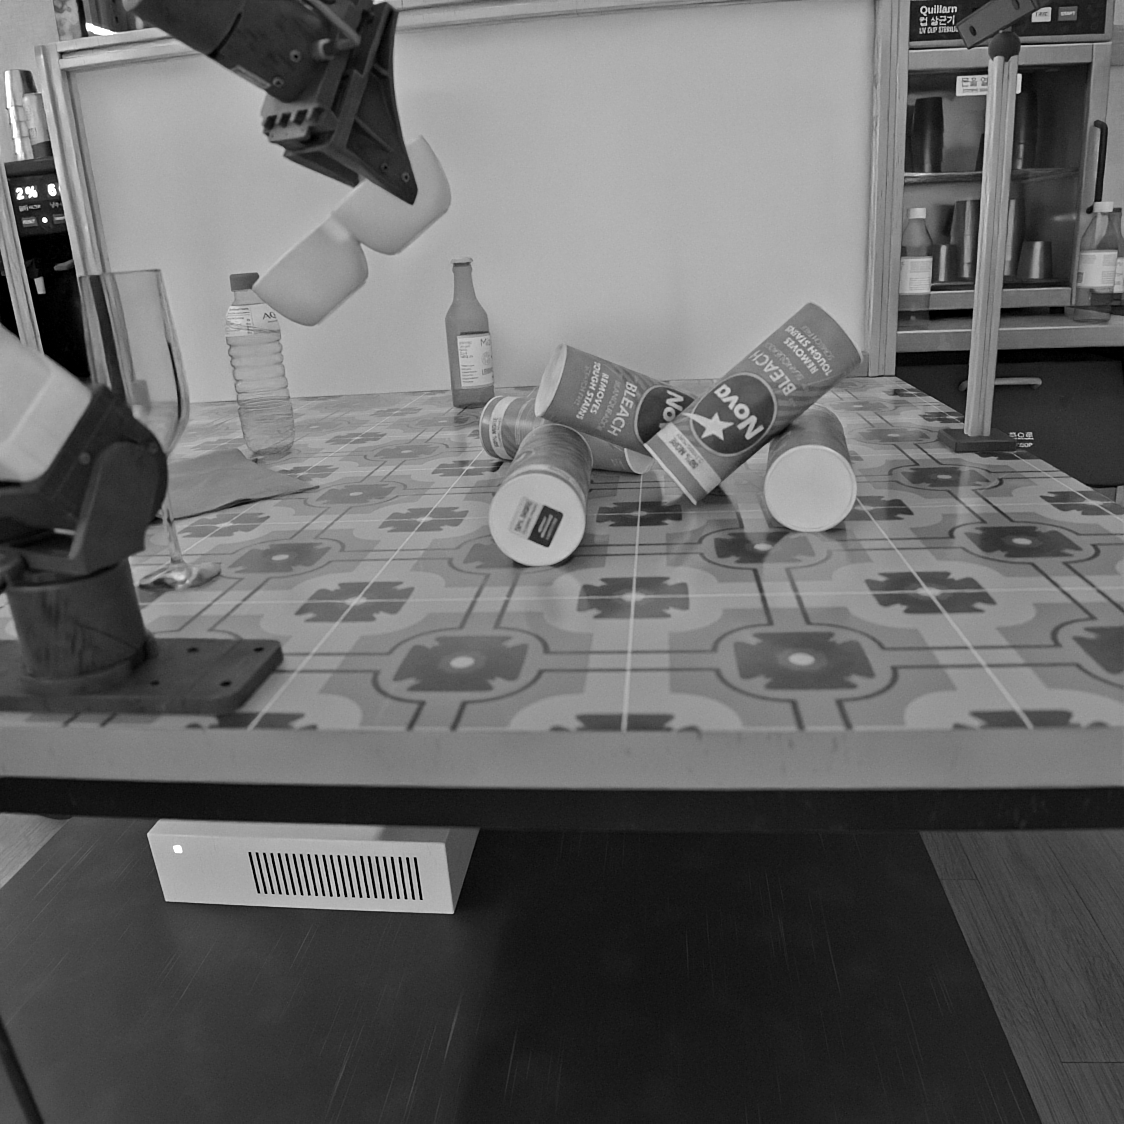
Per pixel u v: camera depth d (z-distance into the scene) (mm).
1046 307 1913
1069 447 1647
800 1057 880
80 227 1389
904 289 1579
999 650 453
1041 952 1269
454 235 1368
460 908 1122
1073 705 396
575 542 612
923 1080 843
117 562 445
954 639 469
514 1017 952
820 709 408
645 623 514
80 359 1924
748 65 1247
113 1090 879
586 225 1344
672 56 1253
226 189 1377
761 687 432
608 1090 859
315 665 485
